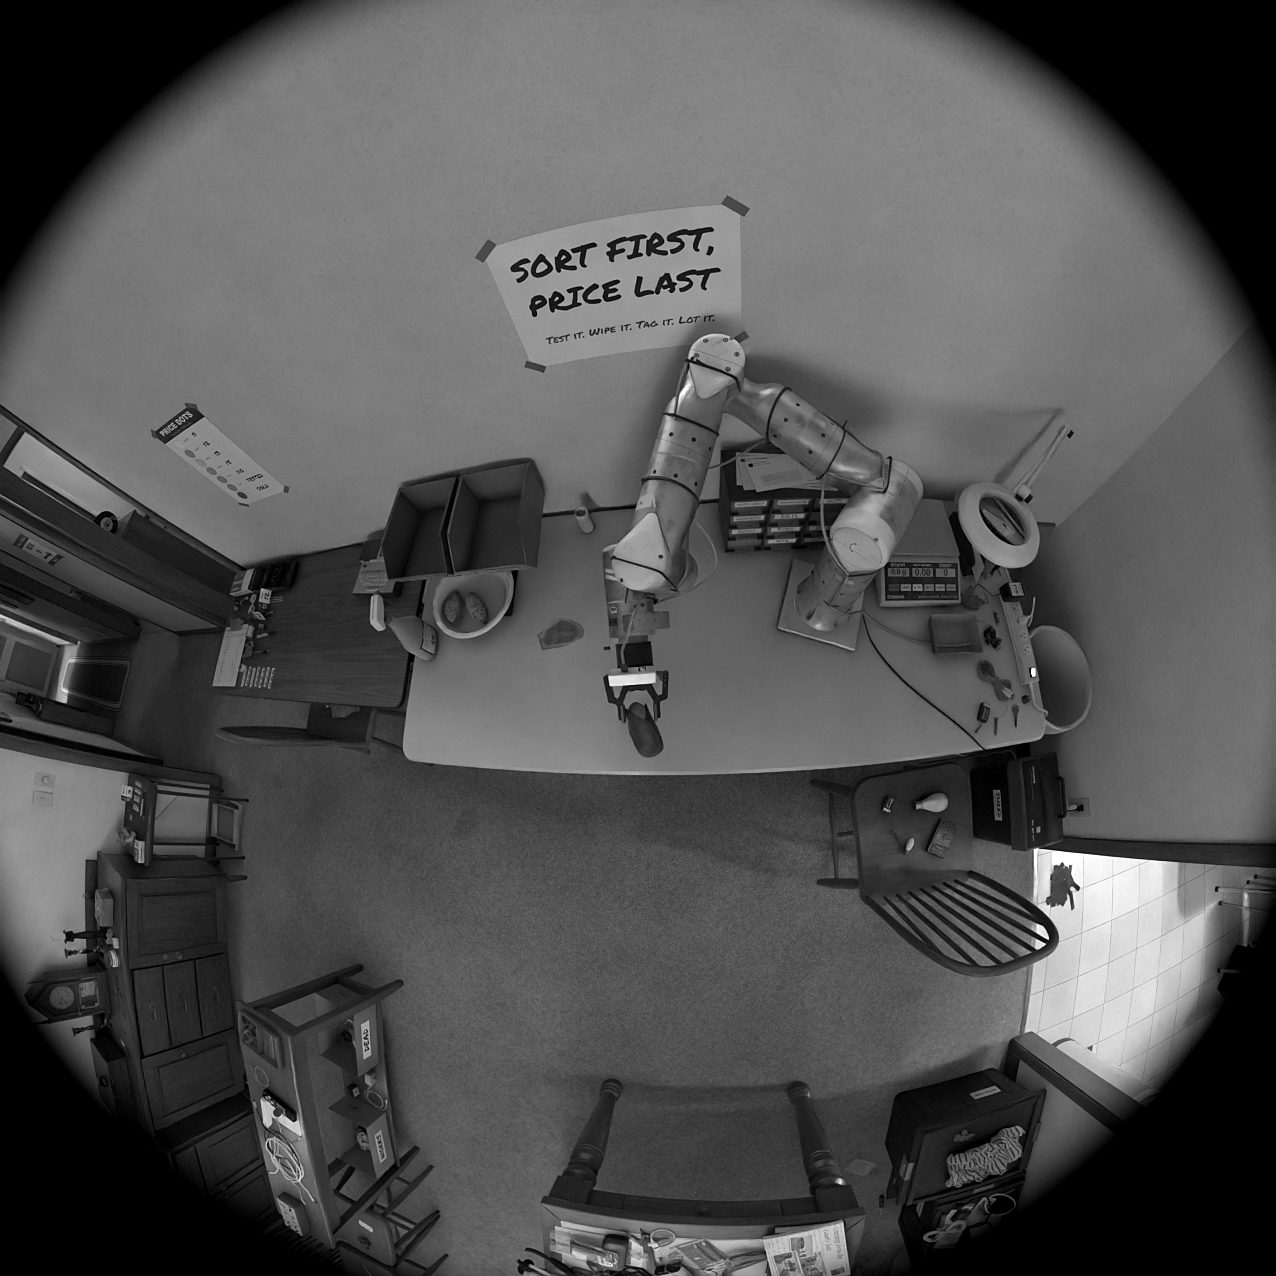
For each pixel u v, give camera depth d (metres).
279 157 0.285
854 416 0.852
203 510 1.119
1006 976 1.008
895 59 0.185
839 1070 1.037
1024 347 0.552
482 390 0.832
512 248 0.531
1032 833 0.951
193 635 2.593
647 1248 0.405
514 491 1.133
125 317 0.405
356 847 1.736
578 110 0.321
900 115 0.257
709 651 1.039
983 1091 0.722
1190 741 0.522
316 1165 0.579
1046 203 0.279
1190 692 0.539
